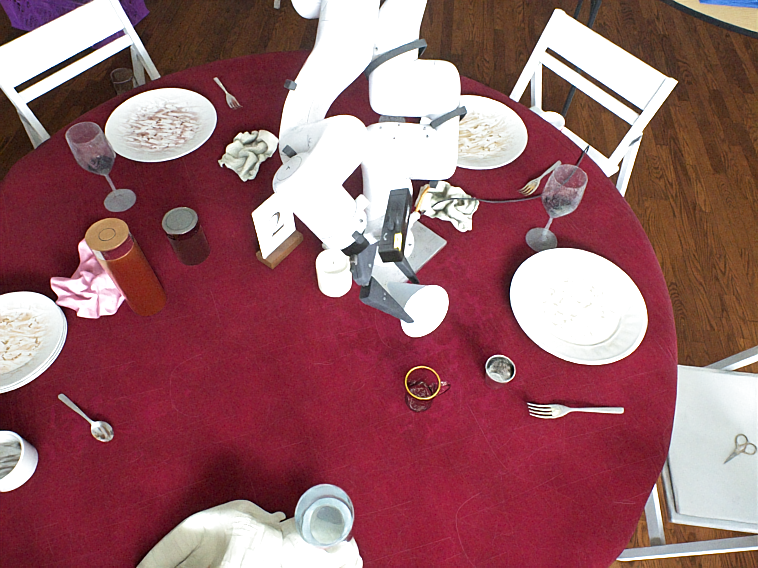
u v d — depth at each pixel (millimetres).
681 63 2854
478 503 893
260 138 1316
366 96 1468
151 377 1004
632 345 1036
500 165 1298
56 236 1181
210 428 953
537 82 1878
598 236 1211
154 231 1194
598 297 1114
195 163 1313
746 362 1362
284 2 3097
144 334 1053
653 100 1538
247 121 1401
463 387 1006
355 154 741
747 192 2343
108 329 1057
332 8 760
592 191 1284
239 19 2992
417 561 844
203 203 1243
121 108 1385
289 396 989
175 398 982
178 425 955
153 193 1256
